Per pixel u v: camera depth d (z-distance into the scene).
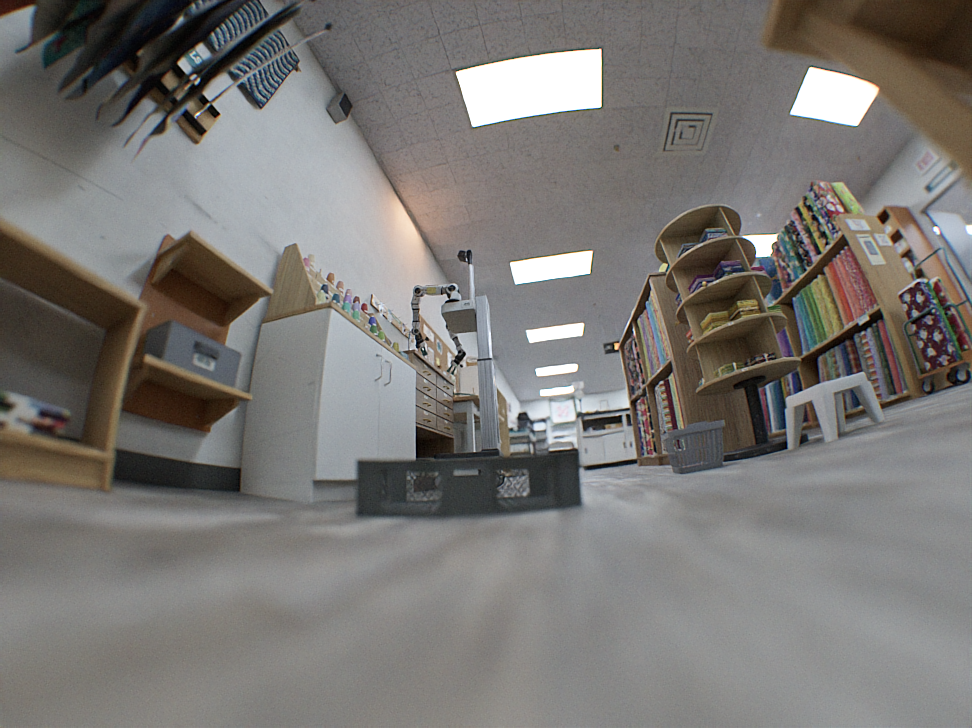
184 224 0.914
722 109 2.065
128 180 0.639
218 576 0.199
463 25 1.638
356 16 1.467
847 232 1.444
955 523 0.066
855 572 0.092
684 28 1.466
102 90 0.446
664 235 1.785
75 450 0.328
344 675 0.106
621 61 1.847
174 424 0.822
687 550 0.264
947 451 0.158
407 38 1.695
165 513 0.379
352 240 2.241
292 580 0.236
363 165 2.458
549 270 4.643
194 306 0.963
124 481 0.585
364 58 1.792
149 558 0.179
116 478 0.565
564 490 0.797
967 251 1.256
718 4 1.201
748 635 0.094
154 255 0.789
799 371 2.306
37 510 0.151
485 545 0.432
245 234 1.252
